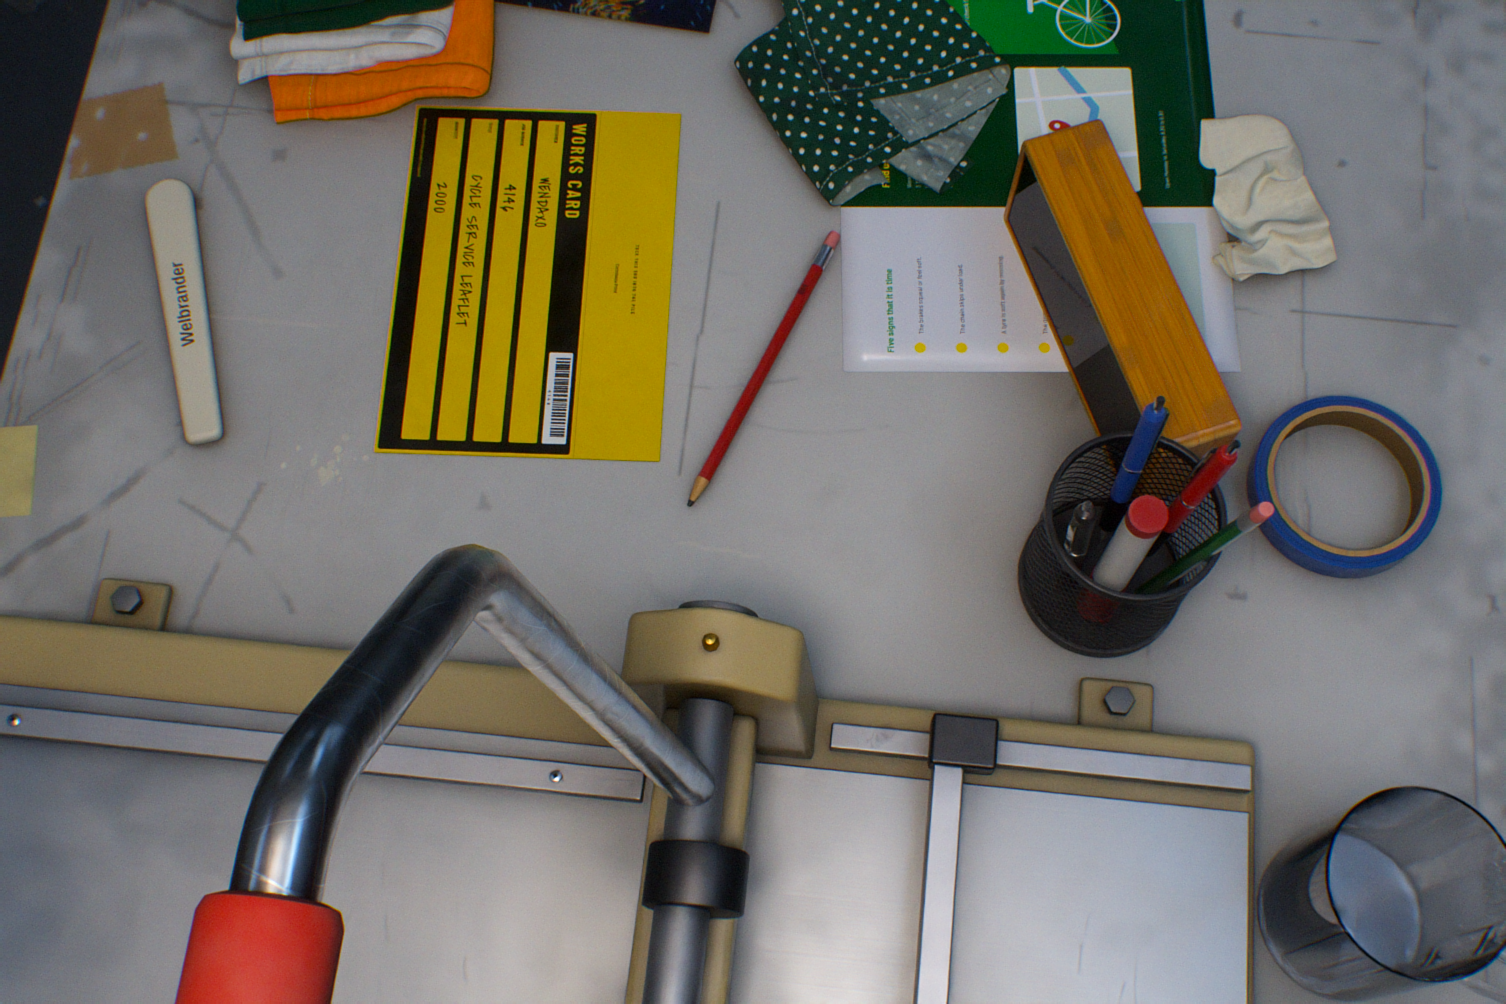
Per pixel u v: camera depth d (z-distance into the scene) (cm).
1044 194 85.5
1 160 186.9
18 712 78.8
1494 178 95.0
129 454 89.1
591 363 90.9
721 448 88.5
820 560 87.2
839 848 77.6
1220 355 91.2
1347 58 97.6
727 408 90.1
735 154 95.3
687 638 68.6
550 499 88.3
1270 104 96.6
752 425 89.7
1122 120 96.1
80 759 78.9
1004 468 89.0
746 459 89.1
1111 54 97.6
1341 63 97.5
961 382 90.6
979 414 90.0
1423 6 98.8
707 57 97.5
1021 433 89.6
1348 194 94.6
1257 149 94.6
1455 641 85.9
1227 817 78.2
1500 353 91.3
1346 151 95.5
